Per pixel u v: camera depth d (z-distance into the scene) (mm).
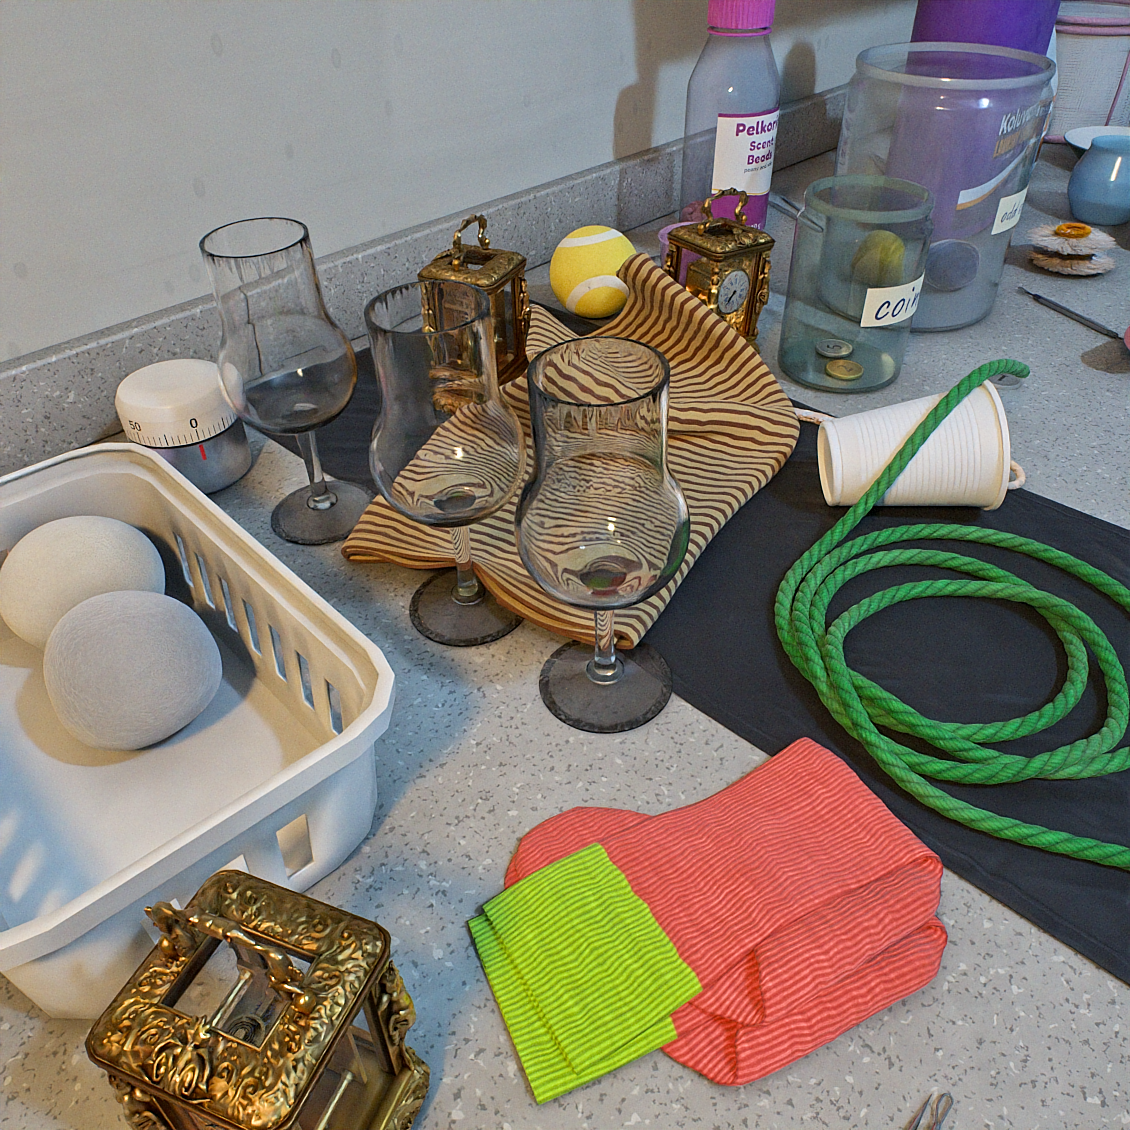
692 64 858
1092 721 392
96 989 284
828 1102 280
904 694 406
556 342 586
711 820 348
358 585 471
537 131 759
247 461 550
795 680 414
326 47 601
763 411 549
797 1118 276
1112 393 612
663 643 434
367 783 332
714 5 688
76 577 390
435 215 721
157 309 595
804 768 362
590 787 371
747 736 389
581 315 701
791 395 617
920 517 506
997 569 458
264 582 371
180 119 556
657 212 881
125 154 542
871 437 481
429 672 423
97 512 443
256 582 372
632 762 381
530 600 436
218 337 612
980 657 422
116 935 275
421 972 313
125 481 437
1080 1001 302
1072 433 574
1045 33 760
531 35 713
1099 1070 285
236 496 535
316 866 329
